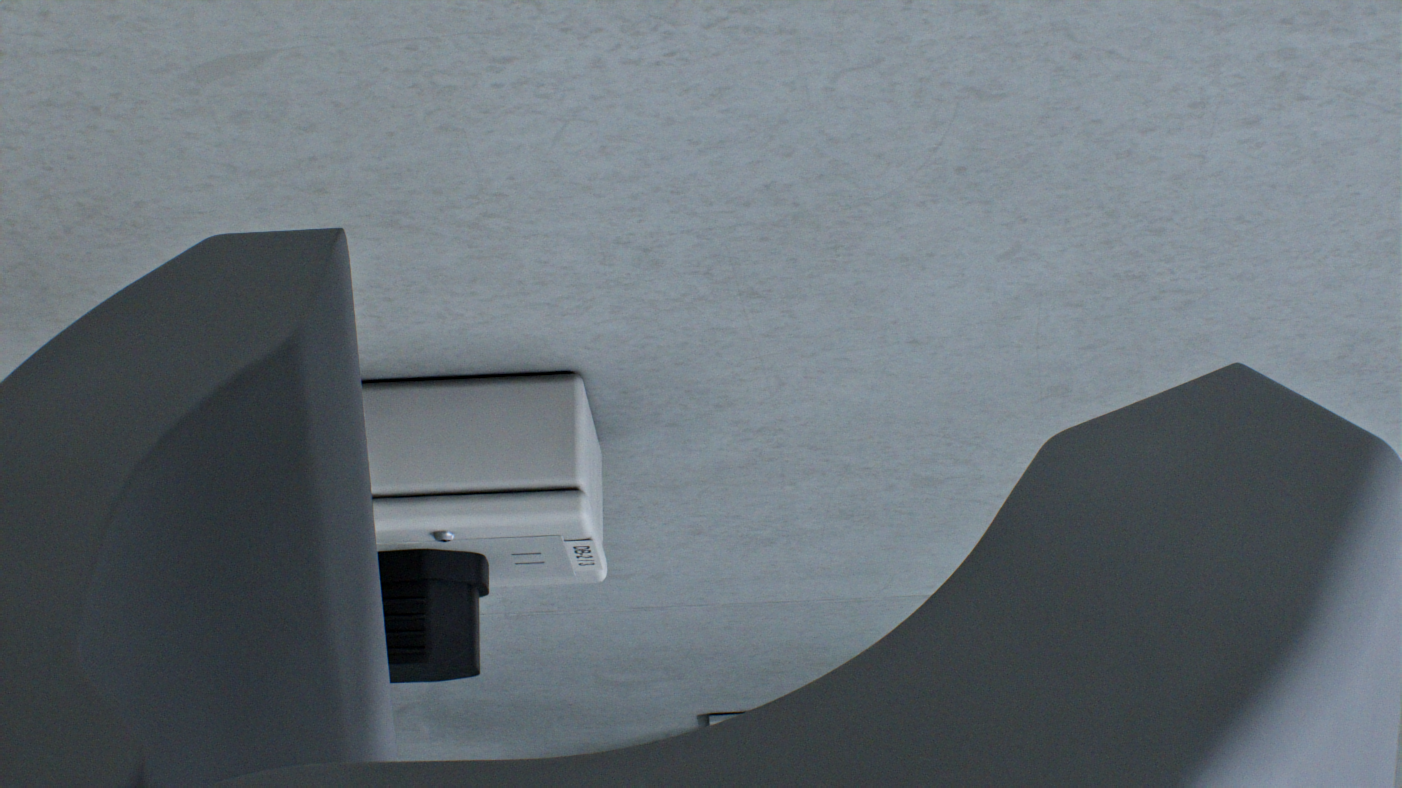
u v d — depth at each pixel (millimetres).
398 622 886
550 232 753
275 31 622
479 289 795
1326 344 874
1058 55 651
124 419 217
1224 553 203
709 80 658
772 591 1179
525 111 672
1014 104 678
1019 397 918
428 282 788
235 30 620
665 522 1060
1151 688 187
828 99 672
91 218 729
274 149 689
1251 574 201
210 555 223
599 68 649
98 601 201
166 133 676
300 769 183
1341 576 204
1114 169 722
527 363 864
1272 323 851
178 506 218
